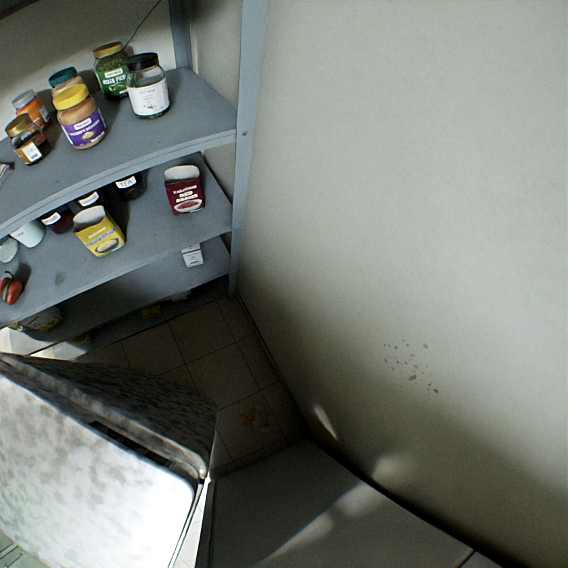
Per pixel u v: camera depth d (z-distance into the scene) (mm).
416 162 191
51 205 353
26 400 390
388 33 131
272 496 677
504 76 63
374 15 127
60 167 367
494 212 128
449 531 161
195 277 1027
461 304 191
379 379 391
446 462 220
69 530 253
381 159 232
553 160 56
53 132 421
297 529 427
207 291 1386
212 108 432
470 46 72
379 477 478
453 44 85
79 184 351
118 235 631
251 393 1268
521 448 88
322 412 806
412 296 264
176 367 1324
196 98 452
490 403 152
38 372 500
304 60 250
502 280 135
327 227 394
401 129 188
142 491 332
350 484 542
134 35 412
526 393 102
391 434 386
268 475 867
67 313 943
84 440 369
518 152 85
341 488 546
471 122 115
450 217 178
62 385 493
